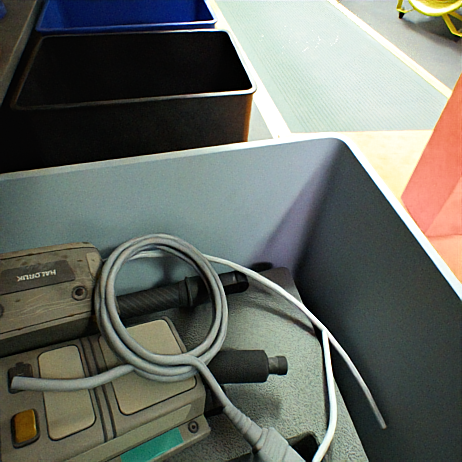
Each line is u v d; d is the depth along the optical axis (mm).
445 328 247
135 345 245
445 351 248
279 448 245
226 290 364
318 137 351
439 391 255
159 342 287
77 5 846
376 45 1215
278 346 343
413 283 273
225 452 282
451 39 1297
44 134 509
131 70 708
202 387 266
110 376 231
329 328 402
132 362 240
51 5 776
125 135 541
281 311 369
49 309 257
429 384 264
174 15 918
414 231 271
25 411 207
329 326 402
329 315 400
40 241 333
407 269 278
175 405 249
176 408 249
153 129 545
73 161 552
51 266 276
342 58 1127
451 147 527
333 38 1239
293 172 368
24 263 270
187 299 347
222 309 314
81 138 527
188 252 340
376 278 316
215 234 390
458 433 241
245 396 311
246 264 435
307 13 1405
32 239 329
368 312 330
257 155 343
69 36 642
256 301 375
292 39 1214
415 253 269
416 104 947
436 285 252
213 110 546
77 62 674
